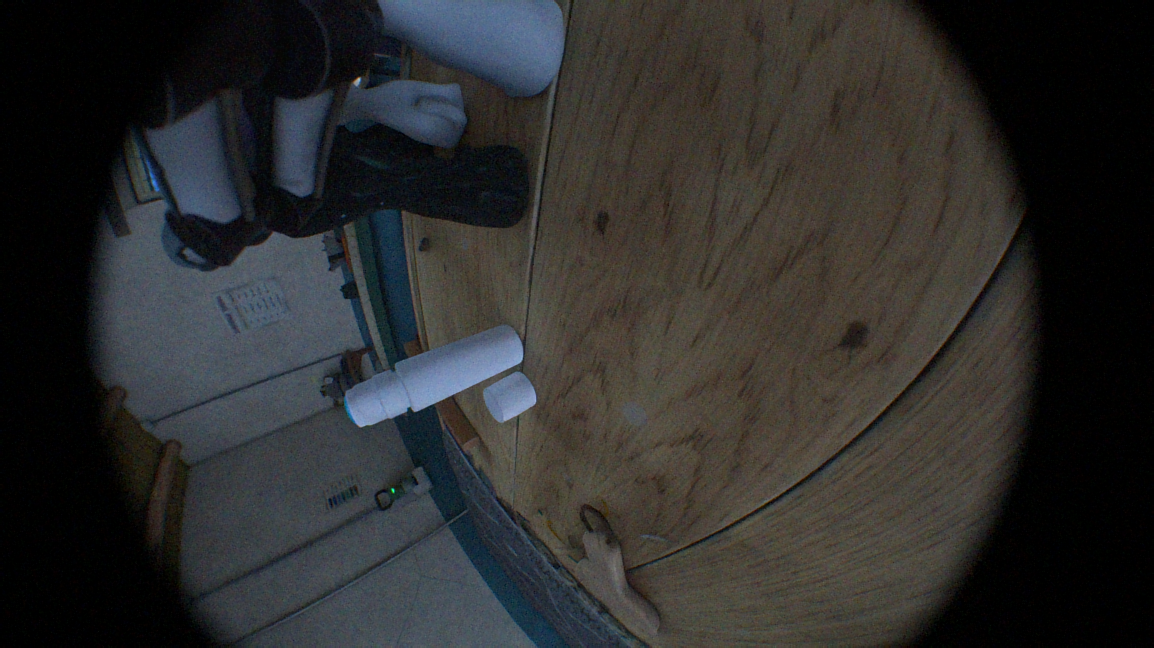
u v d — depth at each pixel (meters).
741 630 0.099
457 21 0.058
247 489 1.036
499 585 1.140
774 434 0.073
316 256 1.328
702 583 0.115
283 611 0.621
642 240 0.092
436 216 0.110
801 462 0.067
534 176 0.121
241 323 1.075
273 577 0.731
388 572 1.034
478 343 0.157
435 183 0.097
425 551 1.204
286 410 1.513
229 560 0.657
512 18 0.062
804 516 0.067
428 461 1.729
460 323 0.257
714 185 0.068
